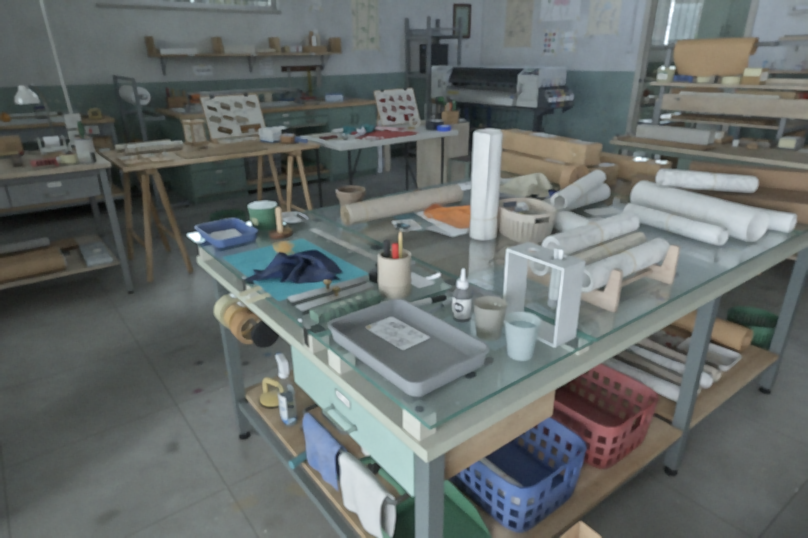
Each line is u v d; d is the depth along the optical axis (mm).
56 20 4845
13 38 4708
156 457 2009
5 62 4723
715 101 3829
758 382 2403
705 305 1640
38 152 3373
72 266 3205
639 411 1788
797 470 1915
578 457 1455
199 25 5546
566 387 2013
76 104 5114
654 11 5950
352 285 1409
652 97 6602
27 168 2918
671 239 1739
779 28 5066
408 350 1118
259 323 1581
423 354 1102
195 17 5502
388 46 6964
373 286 1397
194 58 5609
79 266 3204
